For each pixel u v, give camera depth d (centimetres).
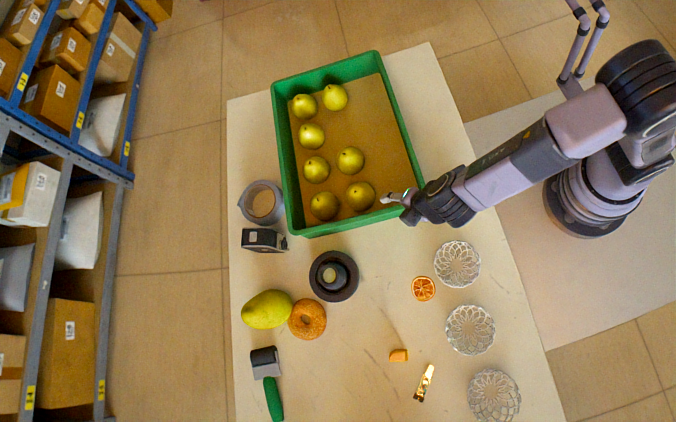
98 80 239.0
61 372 109.7
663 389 73.5
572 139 32.5
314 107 100.2
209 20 270.5
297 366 63.7
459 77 180.3
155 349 135.5
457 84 178.3
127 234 178.8
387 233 77.4
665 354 80.0
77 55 196.3
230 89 223.2
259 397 61.0
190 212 178.0
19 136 181.7
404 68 104.2
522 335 55.1
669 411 68.5
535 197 79.9
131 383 126.6
